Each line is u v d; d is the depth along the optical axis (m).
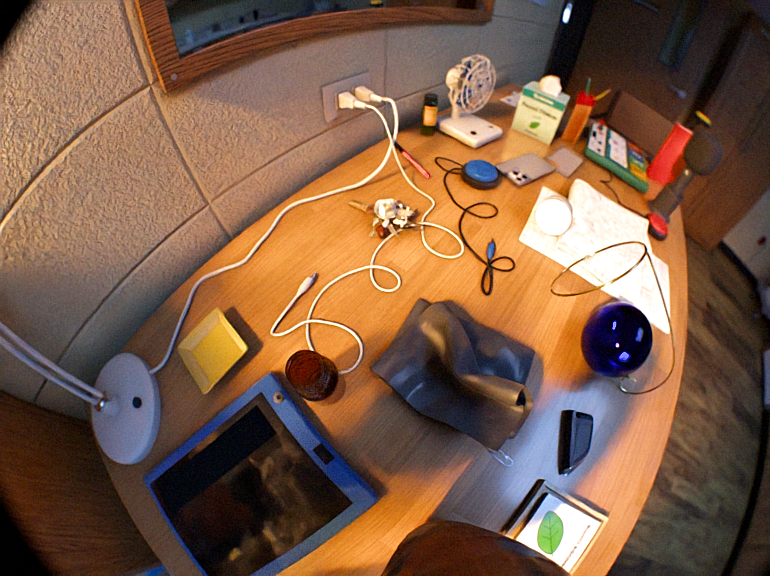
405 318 0.345
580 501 0.218
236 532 0.172
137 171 0.215
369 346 0.323
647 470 0.226
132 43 0.117
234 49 0.215
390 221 0.432
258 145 0.355
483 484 0.239
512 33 0.693
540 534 0.191
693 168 0.374
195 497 0.183
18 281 0.097
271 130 0.357
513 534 0.200
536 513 0.207
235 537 0.168
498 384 0.232
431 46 0.491
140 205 0.241
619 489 0.219
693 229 1.568
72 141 0.118
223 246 0.406
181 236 0.324
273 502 0.201
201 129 0.263
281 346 0.314
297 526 0.190
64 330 0.179
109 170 0.180
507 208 0.467
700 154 0.340
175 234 0.312
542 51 0.992
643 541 0.551
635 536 0.579
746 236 1.326
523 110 0.598
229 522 0.177
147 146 0.211
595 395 0.293
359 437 0.264
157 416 0.233
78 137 0.123
